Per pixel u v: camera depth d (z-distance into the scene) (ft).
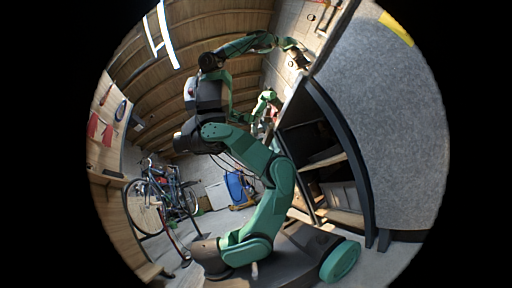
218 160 12.300
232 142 1.343
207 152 1.459
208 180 11.338
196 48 2.654
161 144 7.183
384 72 0.259
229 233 1.279
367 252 0.487
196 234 3.424
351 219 1.071
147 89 2.516
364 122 0.616
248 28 2.746
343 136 0.923
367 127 0.602
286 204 1.262
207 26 1.810
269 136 3.167
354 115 0.689
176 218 6.802
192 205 9.898
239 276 0.650
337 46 0.467
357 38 0.261
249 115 2.447
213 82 1.432
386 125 0.424
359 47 0.308
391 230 0.334
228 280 0.550
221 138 1.321
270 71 4.979
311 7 0.835
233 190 7.088
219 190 9.521
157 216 3.712
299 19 1.549
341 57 0.512
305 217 2.747
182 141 1.218
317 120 3.120
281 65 3.925
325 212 1.753
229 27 2.359
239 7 1.375
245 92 6.947
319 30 1.362
